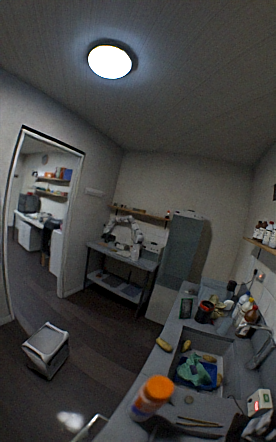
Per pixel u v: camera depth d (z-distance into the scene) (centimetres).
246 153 146.7
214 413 23.1
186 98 94.0
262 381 31.6
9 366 65.3
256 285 95.6
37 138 117.8
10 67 59.6
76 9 27.2
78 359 105.0
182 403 29.8
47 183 344.0
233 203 186.8
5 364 64.9
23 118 96.6
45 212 335.5
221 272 191.1
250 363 42.9
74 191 180.1
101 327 160.0
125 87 95.0
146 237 236.8
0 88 66.1
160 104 110.4
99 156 203.7
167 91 91.4
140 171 242.6
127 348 135.0
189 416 23.6
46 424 31.7
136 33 44.6
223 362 62.2
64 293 195.0
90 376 89.6
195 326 80.0
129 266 248.7
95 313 183.4
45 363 68.1
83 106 129.7
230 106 85.3
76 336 134.3
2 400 32.7
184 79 74.4
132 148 242.5
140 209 225.6
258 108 73.5
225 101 82.3
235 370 45.4
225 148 155.4
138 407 22.4
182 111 112.8
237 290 134.6
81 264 222.0
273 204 101.1
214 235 197.1
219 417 20.7
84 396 67.5
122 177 255.7
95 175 207.3
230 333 72.3
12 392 44.2
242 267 144.6
